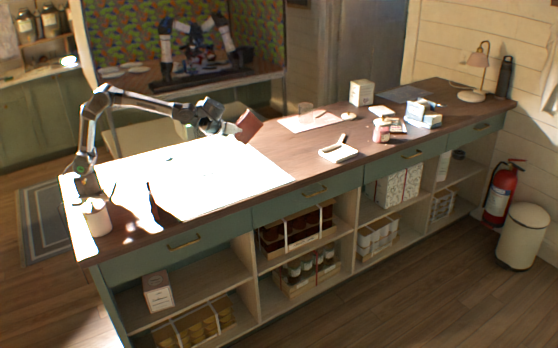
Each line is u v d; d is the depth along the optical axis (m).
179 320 1.721
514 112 2.252
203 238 1.425
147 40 3.624
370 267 2.318
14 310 2.056
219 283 1.680
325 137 1.837
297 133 1.888
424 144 1.951
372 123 1.968
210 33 3.923
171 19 2.712
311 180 1.530
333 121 2.000
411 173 2.106
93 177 1.397
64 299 2.162
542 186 2.225
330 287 2.079
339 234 1.946
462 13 2.337
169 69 2.822
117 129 3.761
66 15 3.513
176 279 1.708
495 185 2.333
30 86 3.289
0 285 2.226
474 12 2.263
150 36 3.623
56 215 2.899
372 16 3.649
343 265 2.187
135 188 1.477
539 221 2.079
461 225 2.672
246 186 1.463
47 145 3.600
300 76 4.095
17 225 2.790
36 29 3.402
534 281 2.173
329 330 1.962
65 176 1.575
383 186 2.077
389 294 2.156
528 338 1.828
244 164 1.613
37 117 3.434
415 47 2.717
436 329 1.941
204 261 1.803
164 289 1.513
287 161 1.635
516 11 2.023
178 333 1.659
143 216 1.316
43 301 2.138
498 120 2.277
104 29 3.375
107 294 1.269
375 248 2.250
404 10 3.816
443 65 2.584
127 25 3.469
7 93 3.180
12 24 3.389
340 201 2.011
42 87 3.358
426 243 2.520
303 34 3.826
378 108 2.113
